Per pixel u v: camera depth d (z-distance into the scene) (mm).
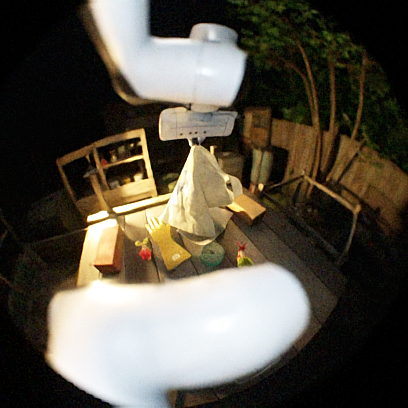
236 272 94
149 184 1198
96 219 670
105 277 390
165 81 101
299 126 1735
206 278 94
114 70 70
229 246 536
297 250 457
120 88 97
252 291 65
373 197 626
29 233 1143
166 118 248
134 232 619
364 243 532
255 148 1890
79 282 332
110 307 52
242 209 636
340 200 798
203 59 81
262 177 2003
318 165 1625
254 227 614
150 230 610
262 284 70
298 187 1321
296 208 1011
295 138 1917
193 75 96
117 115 2491
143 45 60
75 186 3524
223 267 454
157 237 568
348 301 419
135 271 437
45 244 539
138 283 108
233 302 60
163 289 81
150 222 657
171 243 547
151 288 85
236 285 73
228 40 77
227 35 77
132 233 613
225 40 76
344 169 1139
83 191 2596
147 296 71
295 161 2097
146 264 469
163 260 489
